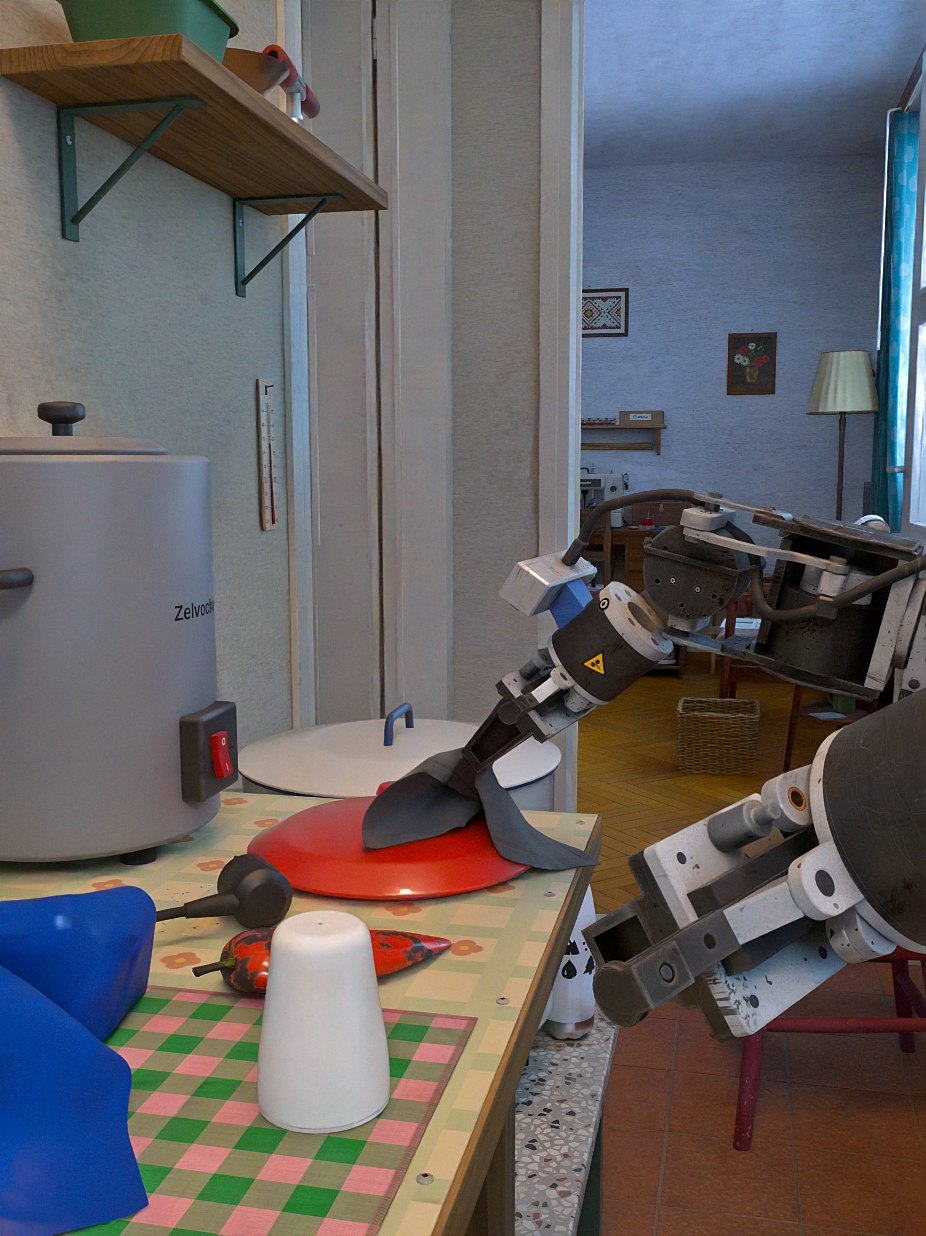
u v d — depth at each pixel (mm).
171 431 1351
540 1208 1151
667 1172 1823
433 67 2471
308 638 1771
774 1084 2081
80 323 1159
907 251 4756
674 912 272
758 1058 1878
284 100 1629
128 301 1249
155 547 783
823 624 661
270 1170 458
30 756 763
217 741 820
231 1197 441
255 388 1582
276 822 908
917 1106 2008
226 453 1498
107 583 763
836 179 6023
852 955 270
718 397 6286
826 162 6022
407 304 2548
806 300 6129
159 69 1007
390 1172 457
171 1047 555
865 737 270
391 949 629
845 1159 1856
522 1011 596
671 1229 1688
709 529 674
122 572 768
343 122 2508
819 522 675
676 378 6320
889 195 4792
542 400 2587
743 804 279
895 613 649
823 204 6051
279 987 486
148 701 789
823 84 4893
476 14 2523
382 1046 499
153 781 797
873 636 671
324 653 2671
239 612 1551
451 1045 556
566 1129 1288
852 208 6024
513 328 2592
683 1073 2119
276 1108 486
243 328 1539
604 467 6463
